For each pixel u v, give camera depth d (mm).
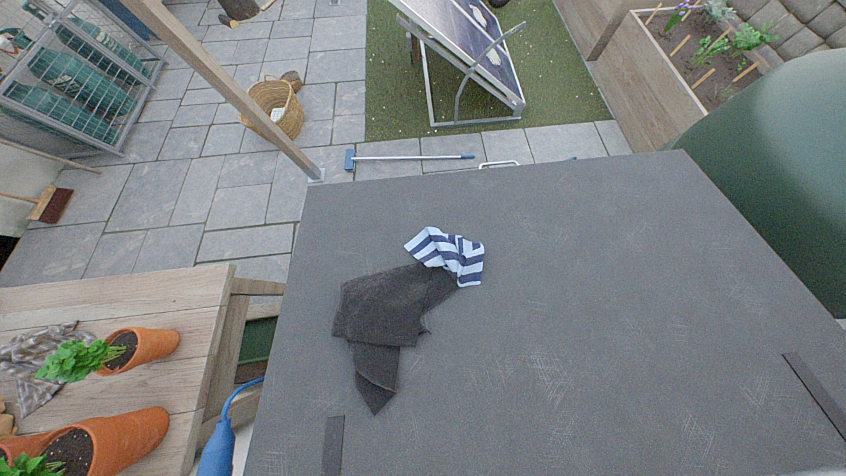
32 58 1590
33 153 1519
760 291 457
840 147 529
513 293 463
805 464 336
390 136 1926
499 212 559
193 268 667
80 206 1685
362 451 351
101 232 1611
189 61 895
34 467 364
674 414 366
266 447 355
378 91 2124
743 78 1519
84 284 650
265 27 2486
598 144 1888
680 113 1482
